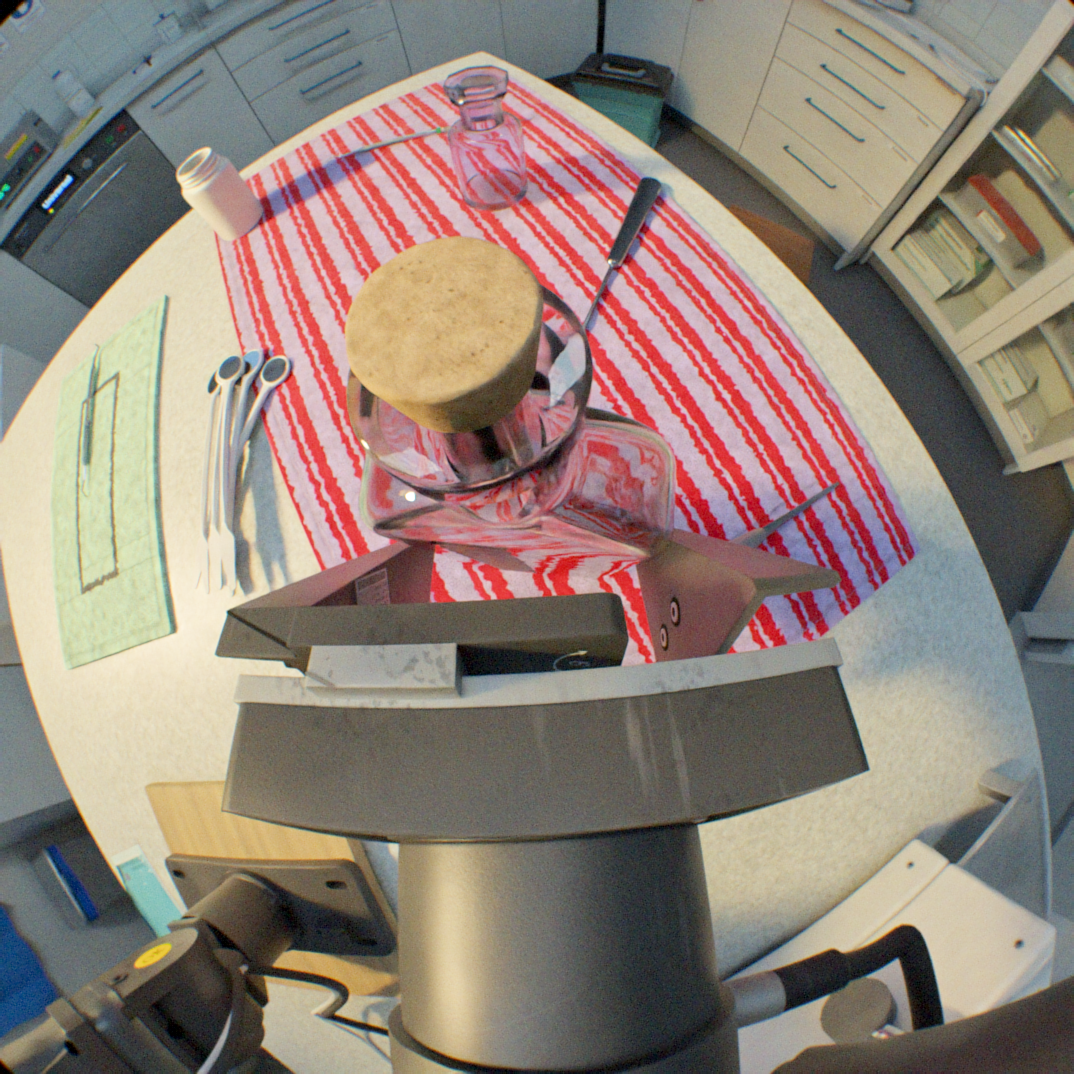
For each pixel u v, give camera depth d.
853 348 0.251
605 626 0.062
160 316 0.271
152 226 0.905
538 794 0.052
